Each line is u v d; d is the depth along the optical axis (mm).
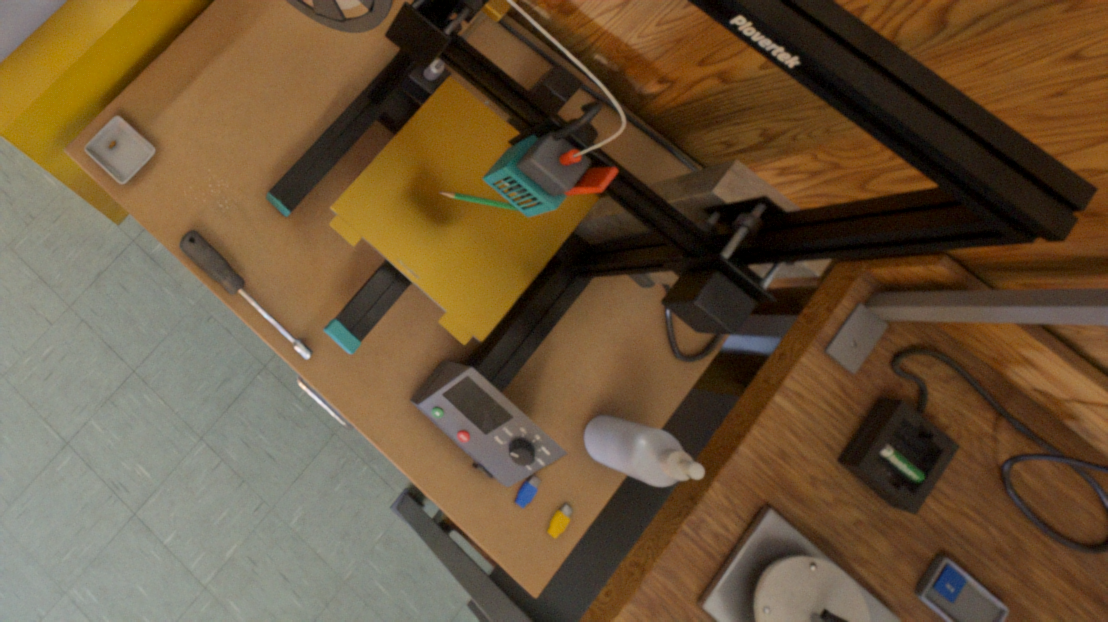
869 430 709
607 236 744
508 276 721
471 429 724
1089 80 491
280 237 831
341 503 1422
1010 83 530
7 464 1441
